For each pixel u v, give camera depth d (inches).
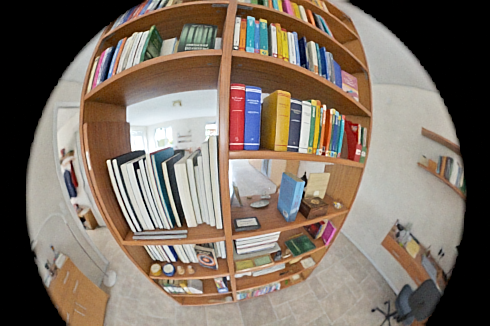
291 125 13.81
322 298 35.66
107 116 9.32
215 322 29.56
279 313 33.21
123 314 18.36
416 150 15.77
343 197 27.88
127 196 14.22
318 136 15.14
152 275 20.84
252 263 27.47
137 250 19.32
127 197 14.21
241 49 7.54
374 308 19.91
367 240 50.39
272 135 14.82
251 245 28.50
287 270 37.58
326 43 7.22
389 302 15.71
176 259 26.12
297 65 9.11
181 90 15.84
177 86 13.69
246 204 27.79
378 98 26.49
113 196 13.43
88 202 46.55
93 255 26.55
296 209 21.30
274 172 140.40
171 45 7.24
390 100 19.71
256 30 5.78
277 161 130.20
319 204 23.02
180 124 236.65
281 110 12.47
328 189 33.34
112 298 21.53
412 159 19.49
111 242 50.21
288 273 36.46
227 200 15.81
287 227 21.58
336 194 30.35
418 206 18.19
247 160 267.31
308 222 22.74
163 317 26.12
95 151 8.27
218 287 28.27
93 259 25.10
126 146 16.41
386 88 17.74
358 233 58.05
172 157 18.34
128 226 16.97
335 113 13.62
